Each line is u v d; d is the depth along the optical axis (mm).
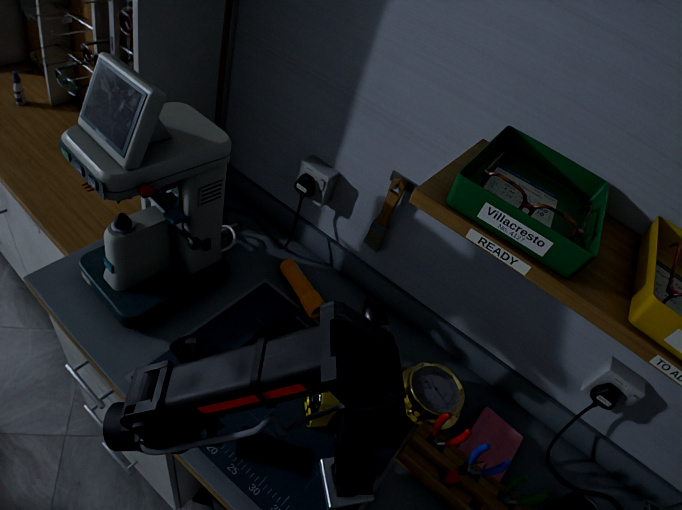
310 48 824
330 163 935
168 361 440
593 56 553
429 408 802
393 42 719
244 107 1011
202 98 959
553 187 638
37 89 1420
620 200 621
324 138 912
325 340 373
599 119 588
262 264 1011
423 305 963
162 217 782
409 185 835
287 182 1047
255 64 927
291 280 959
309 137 935
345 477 580
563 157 629
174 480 1011
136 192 605
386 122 804
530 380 888
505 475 789
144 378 438
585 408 771
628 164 591
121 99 559
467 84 681
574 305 468
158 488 1199
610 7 511
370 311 748
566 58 576
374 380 376
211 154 681
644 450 790
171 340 804
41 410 1393
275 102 946
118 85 559
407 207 868
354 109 832
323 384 348
